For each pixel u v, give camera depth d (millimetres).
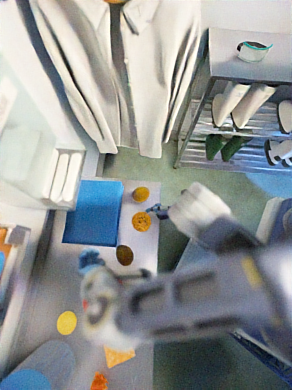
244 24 1060
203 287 209
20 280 656
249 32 1066
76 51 605
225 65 970
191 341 1437
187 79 636
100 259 464
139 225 840
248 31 1069
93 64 676
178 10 476
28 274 702
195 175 1912
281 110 1396
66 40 569
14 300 634
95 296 286
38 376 509
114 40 586
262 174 1953
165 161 1949
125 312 239
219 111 1271
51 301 736
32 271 714
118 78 694
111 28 560
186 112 1629
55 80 786
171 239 1687
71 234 770
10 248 475
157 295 238
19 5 554
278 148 1694
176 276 230
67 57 606
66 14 528
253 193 1876
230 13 1019
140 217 852
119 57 629
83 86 700
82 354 686
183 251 1526
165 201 1804
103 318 246
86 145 1282
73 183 583
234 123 1373
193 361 1397
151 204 888
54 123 807
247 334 472
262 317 169
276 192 1892
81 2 472
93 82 740
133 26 505
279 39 1056
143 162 1933
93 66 684
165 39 535
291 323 156
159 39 545
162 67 615
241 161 1987
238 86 1041
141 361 687
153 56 601
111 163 1912
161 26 513
